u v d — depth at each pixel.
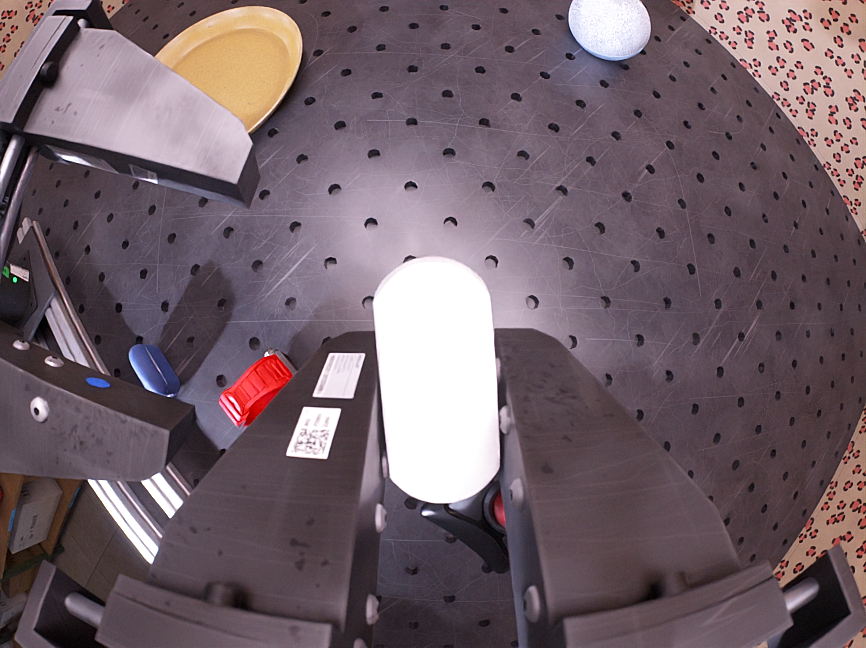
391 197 0.361
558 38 0.378
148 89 0.068
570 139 0.366
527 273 0.355
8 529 0.647
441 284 0.084
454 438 0.083
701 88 0.375
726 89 0.376
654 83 0.374
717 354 0.348
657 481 0.058
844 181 0.344
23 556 0.907
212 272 0.356
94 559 1.096
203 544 0.050
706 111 0.372
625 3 0.291
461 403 0.083
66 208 0.365
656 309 0.352
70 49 0.058
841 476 0.315
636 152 0.366
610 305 0.352
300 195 0.361
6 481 0.658
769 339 0.349
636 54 0.378
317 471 0.064
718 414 0.343
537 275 0.355
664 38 0.382
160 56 0.355
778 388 0.344
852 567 0.199
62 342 0.320
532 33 0.378
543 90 0.371
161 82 0.069
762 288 0.354
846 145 0.302
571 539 0.051
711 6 0.342
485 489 0.310
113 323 0.352
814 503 0.329
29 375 0.061
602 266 0.355
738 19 0.322
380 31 0.378
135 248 0.359
